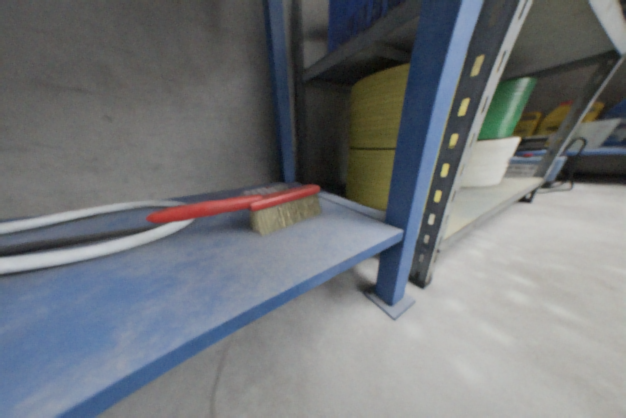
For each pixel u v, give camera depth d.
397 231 0.305
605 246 0.580
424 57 0.233
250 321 0.178
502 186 0.781
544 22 0.467
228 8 0.528
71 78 0.429
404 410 0.246
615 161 1.329
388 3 0.426
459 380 0.274
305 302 0.398
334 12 0.545
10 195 0.436
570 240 0.609
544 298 0.406
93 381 0.131
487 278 0.456
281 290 0.192
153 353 0.142
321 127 0.804
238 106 0.604
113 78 0.455
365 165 0.570
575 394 0.272
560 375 0.289
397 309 0.370
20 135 0.420
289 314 0.372
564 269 0.488
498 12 0.400
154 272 0.227
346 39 0.581
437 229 0.366
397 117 0.472
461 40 0.221
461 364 0.291
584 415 0.256
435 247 0.381
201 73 0.532
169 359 0.144
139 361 0.138
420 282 0.424
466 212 0.541
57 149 0.445
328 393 0.260
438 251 0.387
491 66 0.265
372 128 0.520
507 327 0.346
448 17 0.211
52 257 0.240
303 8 0.631
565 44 0.610
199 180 0.605
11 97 0.405
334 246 0.267
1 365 0.148
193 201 0.496
